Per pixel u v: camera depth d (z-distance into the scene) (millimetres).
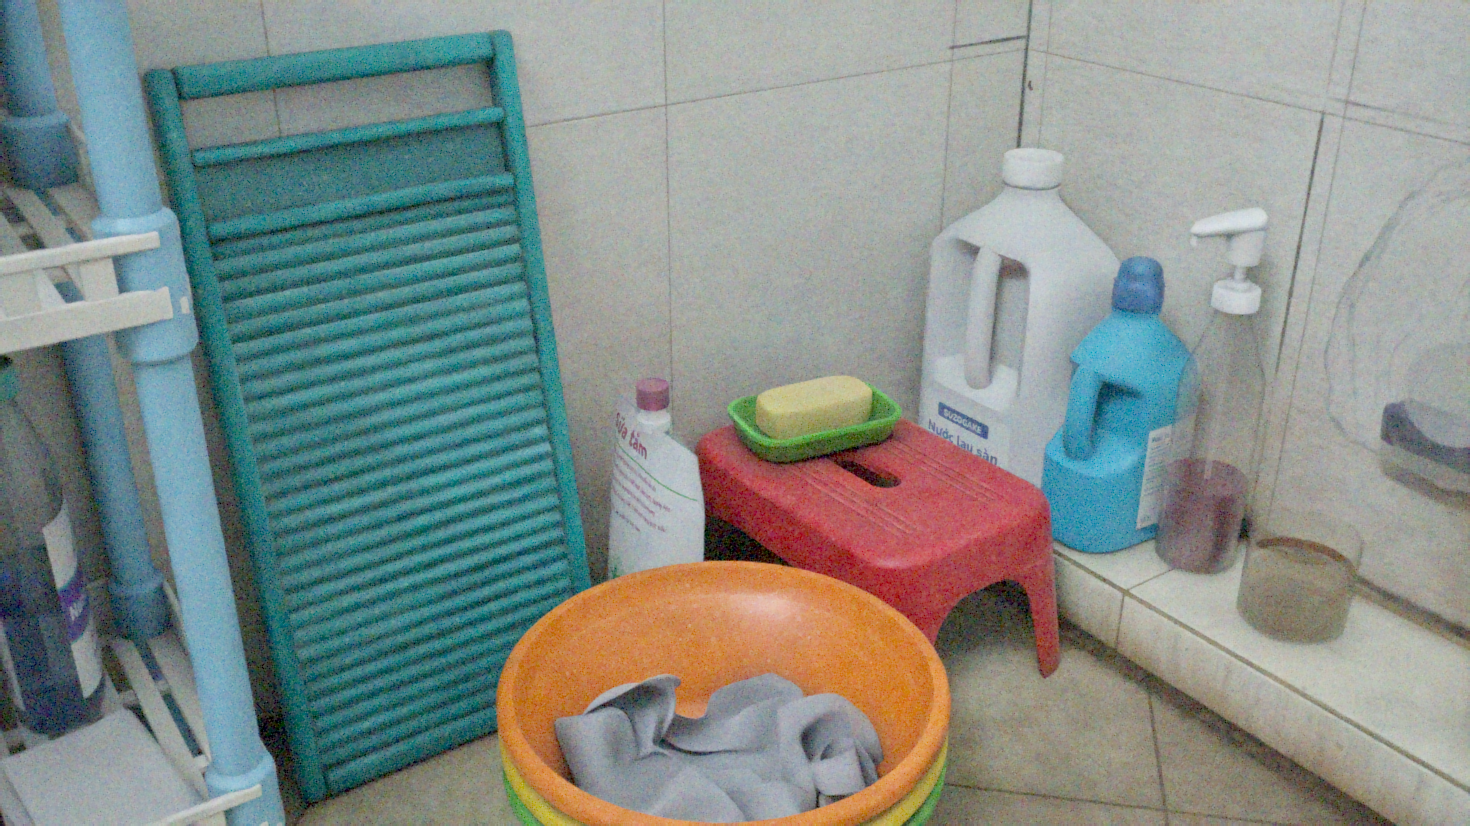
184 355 664
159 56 862
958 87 1254
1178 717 1083
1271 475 1176
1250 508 1203
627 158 1081
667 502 1050
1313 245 1089
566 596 1084
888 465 1139
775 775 930
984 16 1242
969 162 1296
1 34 781
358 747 1008
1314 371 1117
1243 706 1059
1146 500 1177
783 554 1091
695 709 1011
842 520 1057
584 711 959
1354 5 1013
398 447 984
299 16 902
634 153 1083
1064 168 1284
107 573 960
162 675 922
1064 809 989
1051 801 997
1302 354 1122
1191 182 1170
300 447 942
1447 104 975
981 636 1183
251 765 765
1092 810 988
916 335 1337
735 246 1173
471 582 1033
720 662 1011
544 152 1038
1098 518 1167
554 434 1044
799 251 1215
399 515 991
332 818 983
